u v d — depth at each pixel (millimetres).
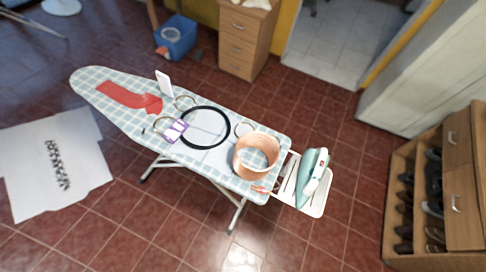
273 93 2437
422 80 1760
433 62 1648
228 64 2359
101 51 2459
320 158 883
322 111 2374
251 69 2269
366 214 1845
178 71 2446
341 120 2335
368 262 1667
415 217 1543
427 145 1866
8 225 1567
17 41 2380
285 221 1739
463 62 1591
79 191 1700
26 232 1553
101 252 1523
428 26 1784
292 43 2925
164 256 1539
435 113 1913
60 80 2201
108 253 1523
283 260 1602
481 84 1650
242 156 1001
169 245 1574
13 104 2018
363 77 2566
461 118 1536
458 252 1208
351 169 2045
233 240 1631
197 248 1581
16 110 1992
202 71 2489
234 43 2125
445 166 1455
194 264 1533
